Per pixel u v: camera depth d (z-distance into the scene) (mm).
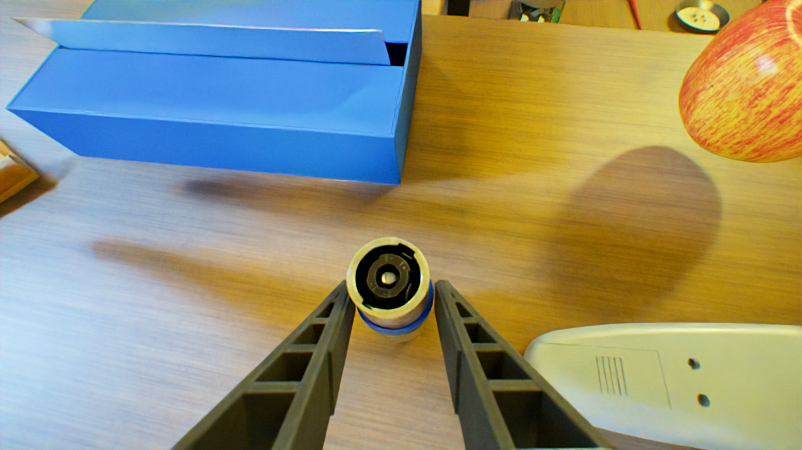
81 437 169
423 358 178
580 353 155
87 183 237
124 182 236
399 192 222
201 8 237
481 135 238
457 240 205
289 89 198
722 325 157
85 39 211
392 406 169
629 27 509
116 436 169
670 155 224
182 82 205
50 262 212
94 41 212
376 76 199
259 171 233
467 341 85
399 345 181
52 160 248
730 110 164
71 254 214
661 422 142
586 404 146
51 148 253
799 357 148
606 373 151
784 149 163
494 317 185
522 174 223
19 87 284
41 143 256
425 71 268
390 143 184
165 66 212
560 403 63
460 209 214
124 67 214
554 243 201
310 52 197
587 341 157
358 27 219
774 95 148
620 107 243
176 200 228
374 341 183
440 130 242
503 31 284
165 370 181
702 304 182
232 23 228
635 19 516
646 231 202
